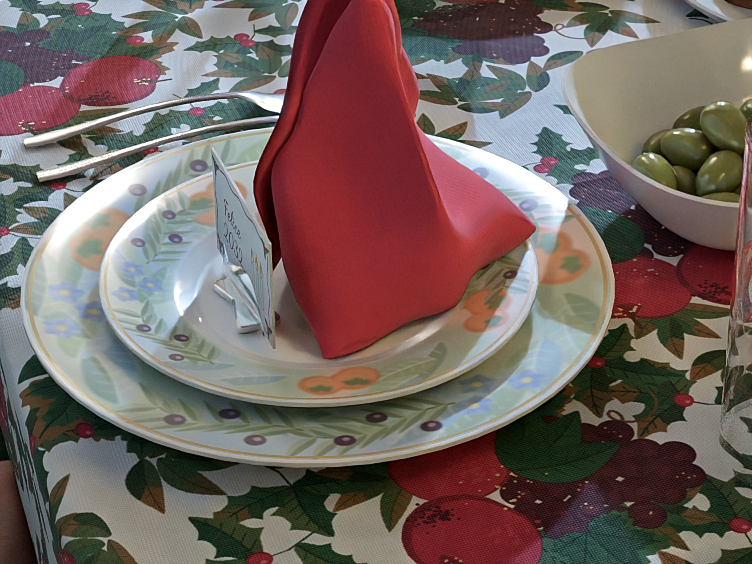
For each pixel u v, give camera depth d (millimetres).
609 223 947
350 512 772
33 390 837
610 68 976
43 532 859
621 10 1138
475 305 856
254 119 1008
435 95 1054
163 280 875
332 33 817
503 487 784
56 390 835
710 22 1124
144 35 1115
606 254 884
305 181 839
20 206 961
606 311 848
